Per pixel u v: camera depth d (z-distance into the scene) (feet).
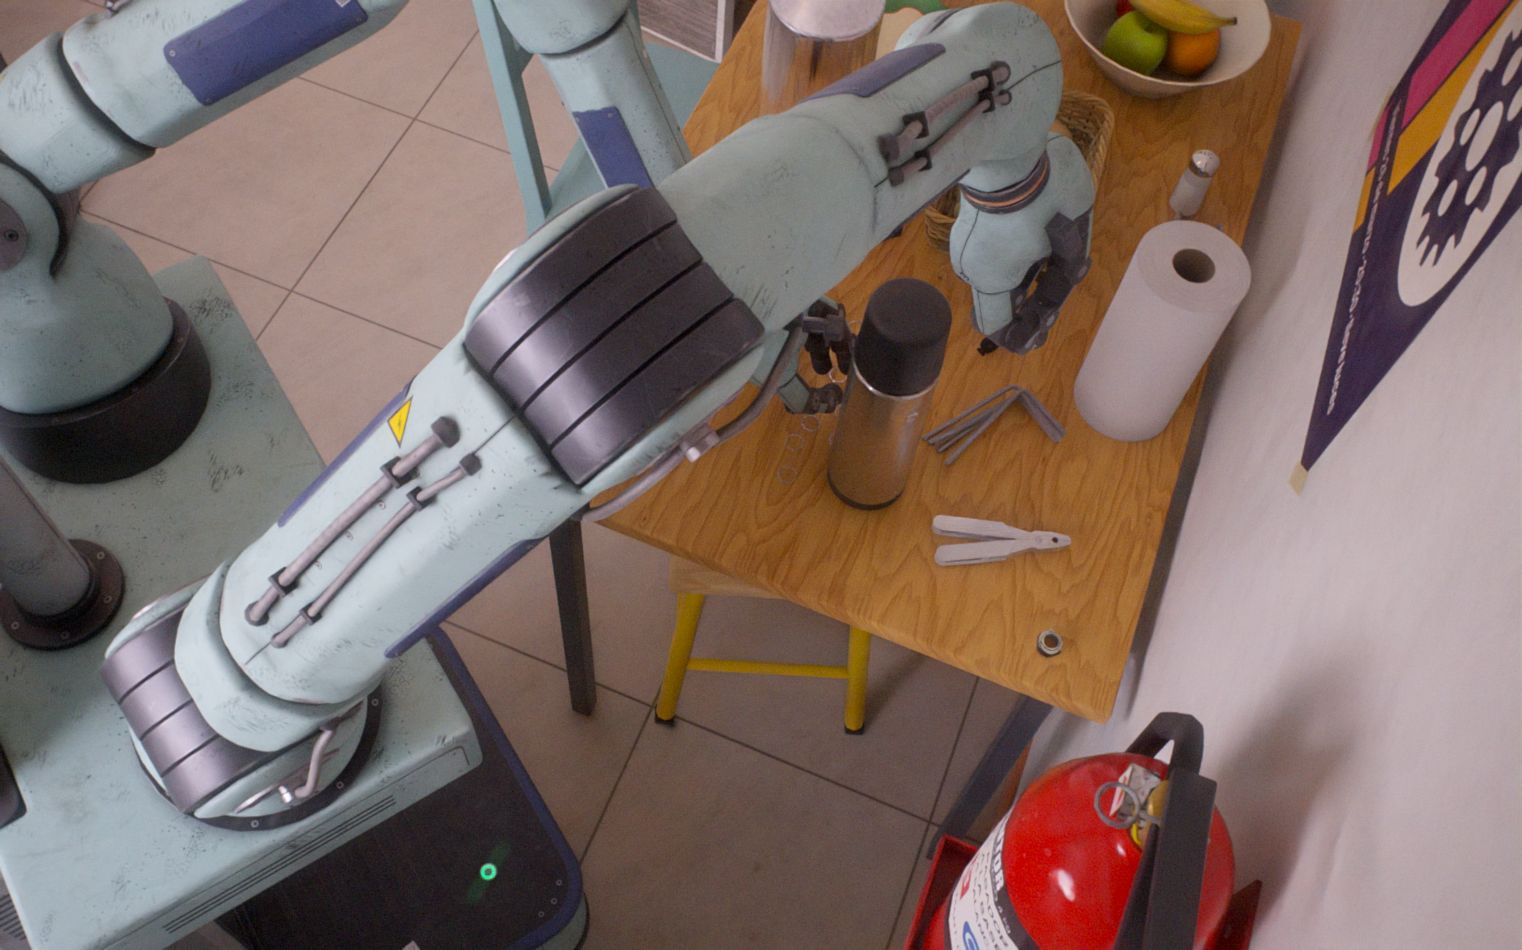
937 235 5.196
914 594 4.592
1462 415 2.454
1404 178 3.503
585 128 3.487
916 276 5.249
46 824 3.148
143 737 2.616
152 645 2.542
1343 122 4.642
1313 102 5.438
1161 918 2.071
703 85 7.027
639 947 6.369
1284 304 4.484
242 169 8.489
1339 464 3.129
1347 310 3.584
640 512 4.684
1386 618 2.454
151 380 3.523
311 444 3.684
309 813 3.184
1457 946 1.753
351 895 5.574
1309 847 2.411
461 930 5.532
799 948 6.408
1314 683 2.722
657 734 6.874
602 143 3.508
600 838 6.604
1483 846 1.783
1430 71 3.654
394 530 2.027
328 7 3.074
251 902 5.539
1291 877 2.445
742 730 6.910
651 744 6.847
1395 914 1.968
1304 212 4.741
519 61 5.960
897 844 6.673
